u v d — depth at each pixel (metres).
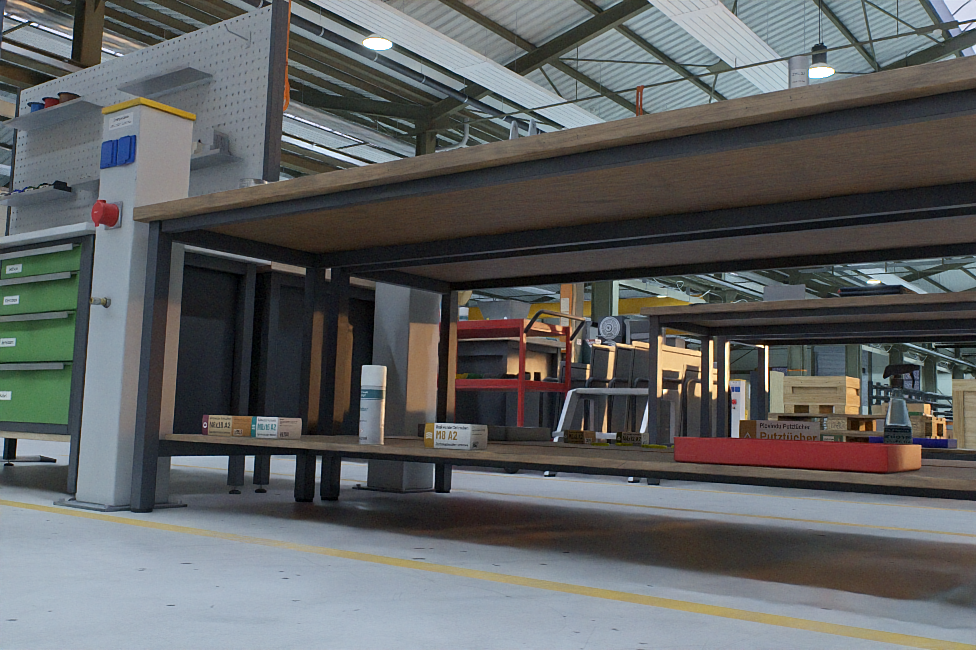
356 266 3.425
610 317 14.485
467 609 1.520
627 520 3.016
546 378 6.337
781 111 1.709
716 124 1.793
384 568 1.904
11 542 2.102
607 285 25.704
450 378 3.940
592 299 25.804
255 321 3.785
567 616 1.491
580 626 1.420
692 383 5.814
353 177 2.338
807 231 2.486
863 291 4.400
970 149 1.899
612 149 1.960
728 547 2.418
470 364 6.705
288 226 2.900
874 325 4.890
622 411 6.182
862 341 5.745
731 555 2.268
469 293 19.241
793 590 1.802
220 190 3.822
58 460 5.351
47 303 3.225
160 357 2.851
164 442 2.858
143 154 2.953
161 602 1.499
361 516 2.877
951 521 3.358
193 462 5.587
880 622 1.525
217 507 3.010
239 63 3.828
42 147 4.688
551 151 2.006
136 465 2.808
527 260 3.373
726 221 2.473
